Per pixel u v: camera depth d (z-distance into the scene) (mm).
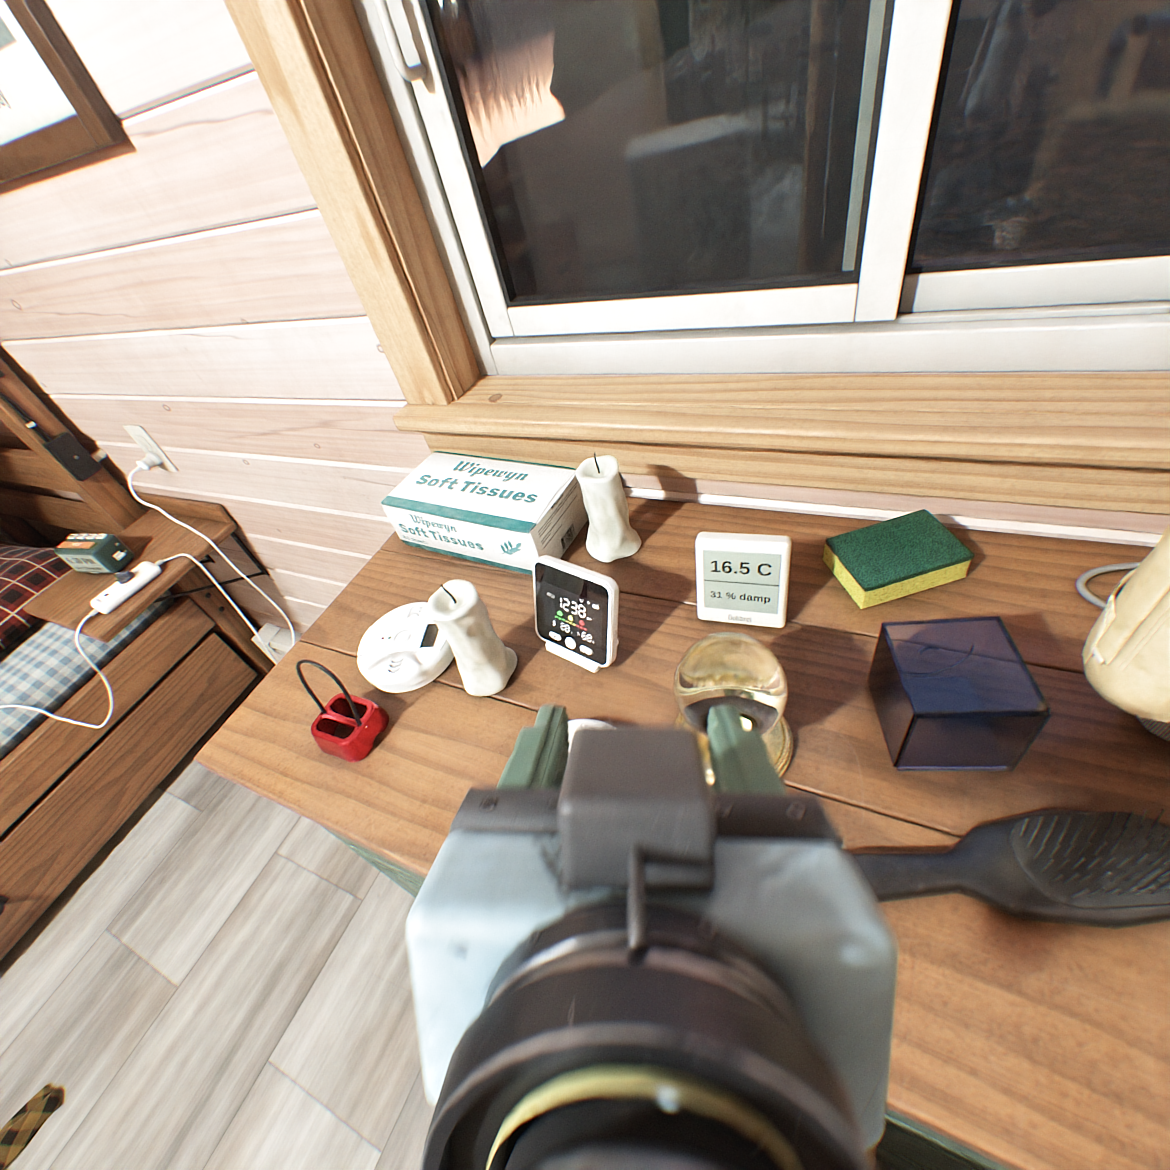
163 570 1232
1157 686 310
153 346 958
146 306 888
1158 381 474
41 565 1502
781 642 517
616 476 574
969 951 338
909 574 501
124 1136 1086
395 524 727
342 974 1199
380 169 591
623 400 654
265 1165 1009
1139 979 314
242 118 594
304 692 608
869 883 358
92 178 743
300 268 706
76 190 771
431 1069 120
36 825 1364
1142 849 333
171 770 1632
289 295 746
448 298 710
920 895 354
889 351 557
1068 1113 286
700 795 113
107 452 1351
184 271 796
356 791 508
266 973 1234
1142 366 484
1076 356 498
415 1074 1052
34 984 1333
